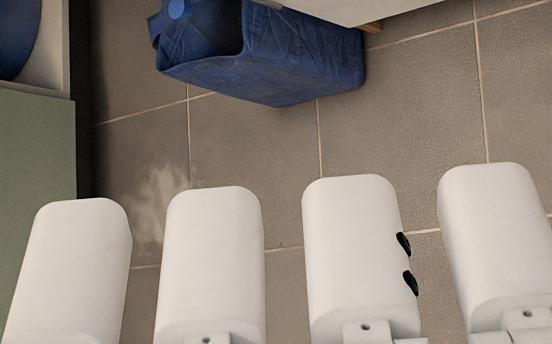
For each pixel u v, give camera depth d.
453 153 1.450
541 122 1.364
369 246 0.131
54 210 0.144
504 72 1.409
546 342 0.116
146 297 1.848
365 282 0.126
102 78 1.998
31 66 1.960
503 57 1.412
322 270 0.129
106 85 1.988
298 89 1.557
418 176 1.485
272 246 1.659
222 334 0.124
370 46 1.568
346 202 0.139
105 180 1.960
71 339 0.125
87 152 1.986
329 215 0.137
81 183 1.963
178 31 1.539
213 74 1.486
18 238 1.736
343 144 1.583
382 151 1.533
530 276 0.124
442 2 1.489
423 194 1.476
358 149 1.563
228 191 0.144
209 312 0.124
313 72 1.471
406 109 1.511
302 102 1.648
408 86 1.513
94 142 1.994
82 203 0.145
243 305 0.125
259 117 1.708
